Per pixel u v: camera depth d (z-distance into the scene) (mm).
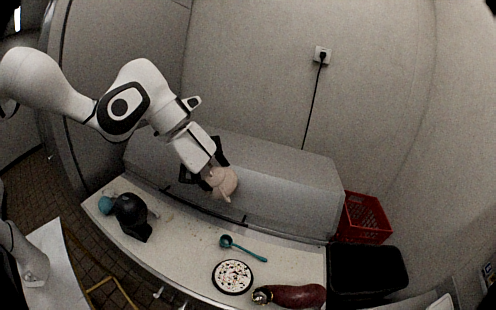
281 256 406
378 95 681
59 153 286
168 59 744
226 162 435
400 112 666
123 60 473
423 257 335
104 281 505
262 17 678
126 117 215
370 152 820
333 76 723
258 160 578
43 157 1193
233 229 490
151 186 572
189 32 797
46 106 114
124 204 302
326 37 644
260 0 631
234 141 690
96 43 308
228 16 711
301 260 396
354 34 587
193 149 348
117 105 202
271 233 490
